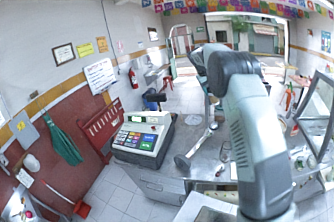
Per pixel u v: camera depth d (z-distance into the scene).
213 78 0.225
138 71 2.866
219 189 0.839
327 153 0.258
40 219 0.341
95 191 1.414
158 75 2.983
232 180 0.517
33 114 0.806
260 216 0.079
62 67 1.143
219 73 0.196
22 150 0.620
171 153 0.787
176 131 0.968
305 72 2.298
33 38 0.647
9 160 0.423
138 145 0.719
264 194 0.091
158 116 0.786
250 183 0.118
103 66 1.825
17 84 0.585
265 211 0.078
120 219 1.044
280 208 0.068
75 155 1.294
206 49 0.271
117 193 1.388
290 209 0.062
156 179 0.746
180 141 0.866
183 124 1.025
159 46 4.000
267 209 0.078
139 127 0.825
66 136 1.235
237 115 0.164
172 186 0.744
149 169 0.706
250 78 0.169
